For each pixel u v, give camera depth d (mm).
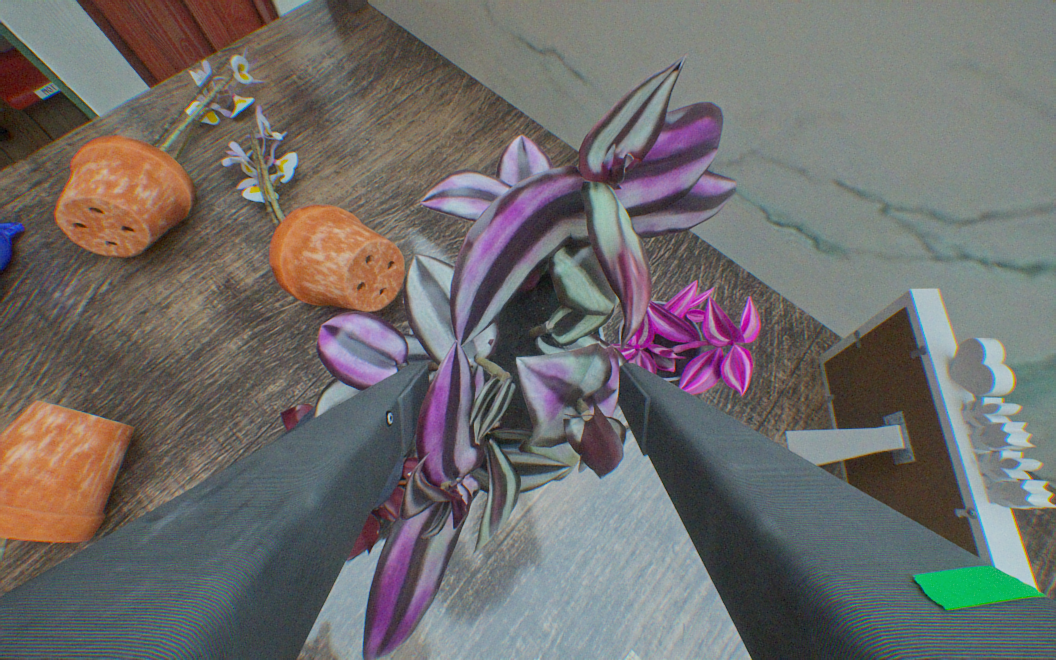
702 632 435
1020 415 467
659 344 483
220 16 892
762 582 60
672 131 134
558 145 669
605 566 454
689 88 474
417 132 671
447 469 146
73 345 527
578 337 201
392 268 490
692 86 470
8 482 371
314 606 68
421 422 123
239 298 557
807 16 360
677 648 429
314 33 748
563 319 191
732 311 571
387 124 675
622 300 99
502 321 209
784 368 543
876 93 364
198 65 711
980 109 327
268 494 68
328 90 698
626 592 446
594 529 467
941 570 52
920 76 337
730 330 426
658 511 476
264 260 579
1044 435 464
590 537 464
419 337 153
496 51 641
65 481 393
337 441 86
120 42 801
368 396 112
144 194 496
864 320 521
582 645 428
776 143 449
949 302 438
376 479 97
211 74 620
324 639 423
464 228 607
